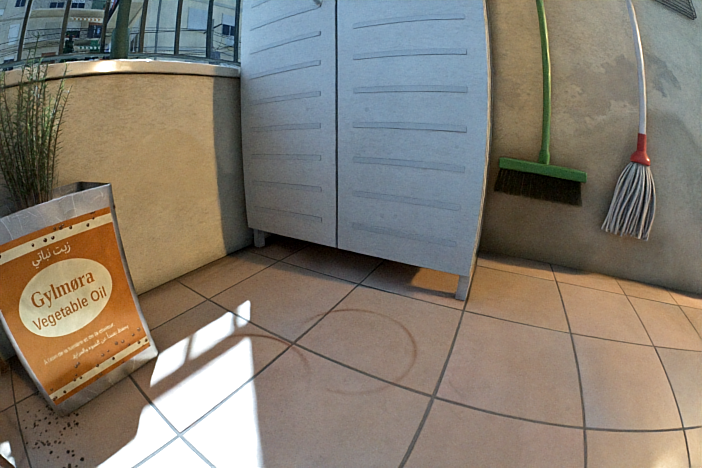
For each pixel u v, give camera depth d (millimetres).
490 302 573
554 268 704
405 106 516
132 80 470
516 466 217
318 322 536
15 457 112
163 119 568
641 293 496
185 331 483
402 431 301
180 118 608
